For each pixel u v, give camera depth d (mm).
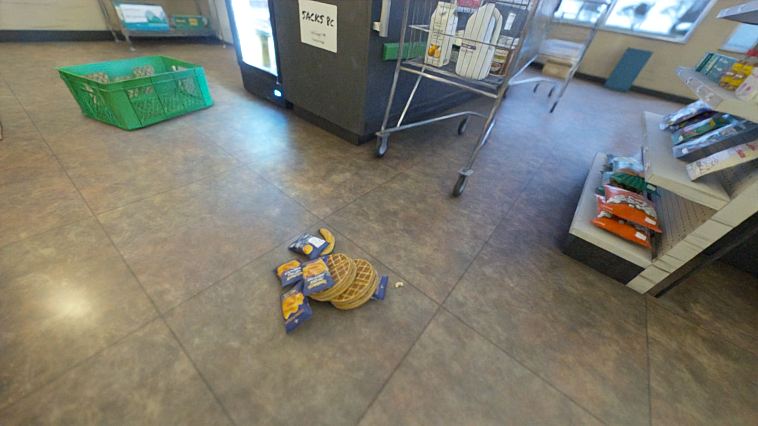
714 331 960
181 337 722
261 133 1692
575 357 819
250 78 2109
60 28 2611
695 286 1126
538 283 1029
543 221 1347
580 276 1085
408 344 785
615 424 694
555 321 908
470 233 1204
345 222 1155
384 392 683
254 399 638
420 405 671
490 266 1065
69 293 774
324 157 1561
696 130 1102
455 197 1413
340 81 1519
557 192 1593
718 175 958
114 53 2584
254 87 2130
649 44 4325
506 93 3069
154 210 1067
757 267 1211
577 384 759
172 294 810
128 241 938
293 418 619
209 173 1301
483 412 677
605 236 1080
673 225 1043
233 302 815
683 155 1050
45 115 1525
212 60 2830
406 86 1722
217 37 3572
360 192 1339
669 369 828
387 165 1583
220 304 806
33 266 823
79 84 1525
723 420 734
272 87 1980
